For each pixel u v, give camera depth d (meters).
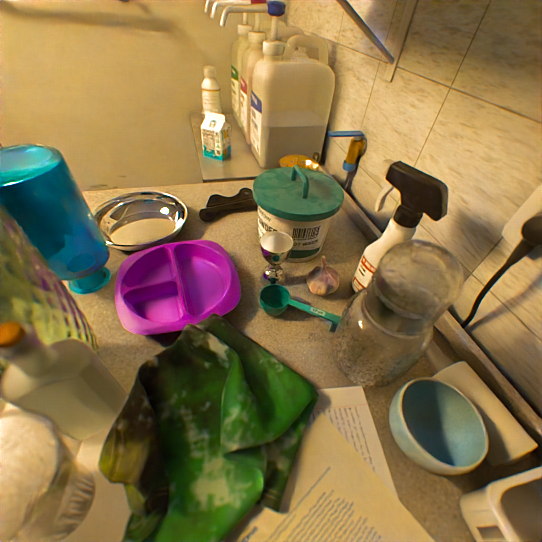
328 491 0.289
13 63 0.844
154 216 0.595
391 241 0.391
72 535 0.253
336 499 0.285
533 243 0.289
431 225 0.486
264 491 0.278
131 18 0.845
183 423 0.315
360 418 0.342
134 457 0.275
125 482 0.261
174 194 0.663
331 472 0.301
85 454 0.296
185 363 0.361
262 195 0.461
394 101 0.528
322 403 0.351
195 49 0.938
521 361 0.374
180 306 0.434
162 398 0.325
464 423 0.309
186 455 0.293
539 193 0.298
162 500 0.269
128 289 0.417
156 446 0.280
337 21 0.668
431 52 0.438
